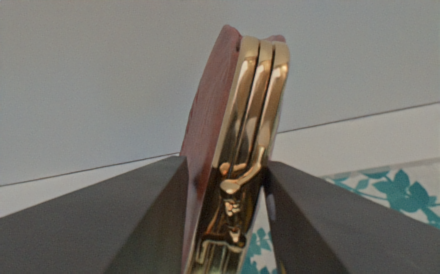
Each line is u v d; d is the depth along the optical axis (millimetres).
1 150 273
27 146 271
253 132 84
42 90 219
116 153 287
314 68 218
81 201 52
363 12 185
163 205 61
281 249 69
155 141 275
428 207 208
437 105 254
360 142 251
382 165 234
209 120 104
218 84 106
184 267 94
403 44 206
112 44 192
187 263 86
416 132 244
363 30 195
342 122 267
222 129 87
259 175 82
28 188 311
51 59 199
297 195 57
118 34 187
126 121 251
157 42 193
